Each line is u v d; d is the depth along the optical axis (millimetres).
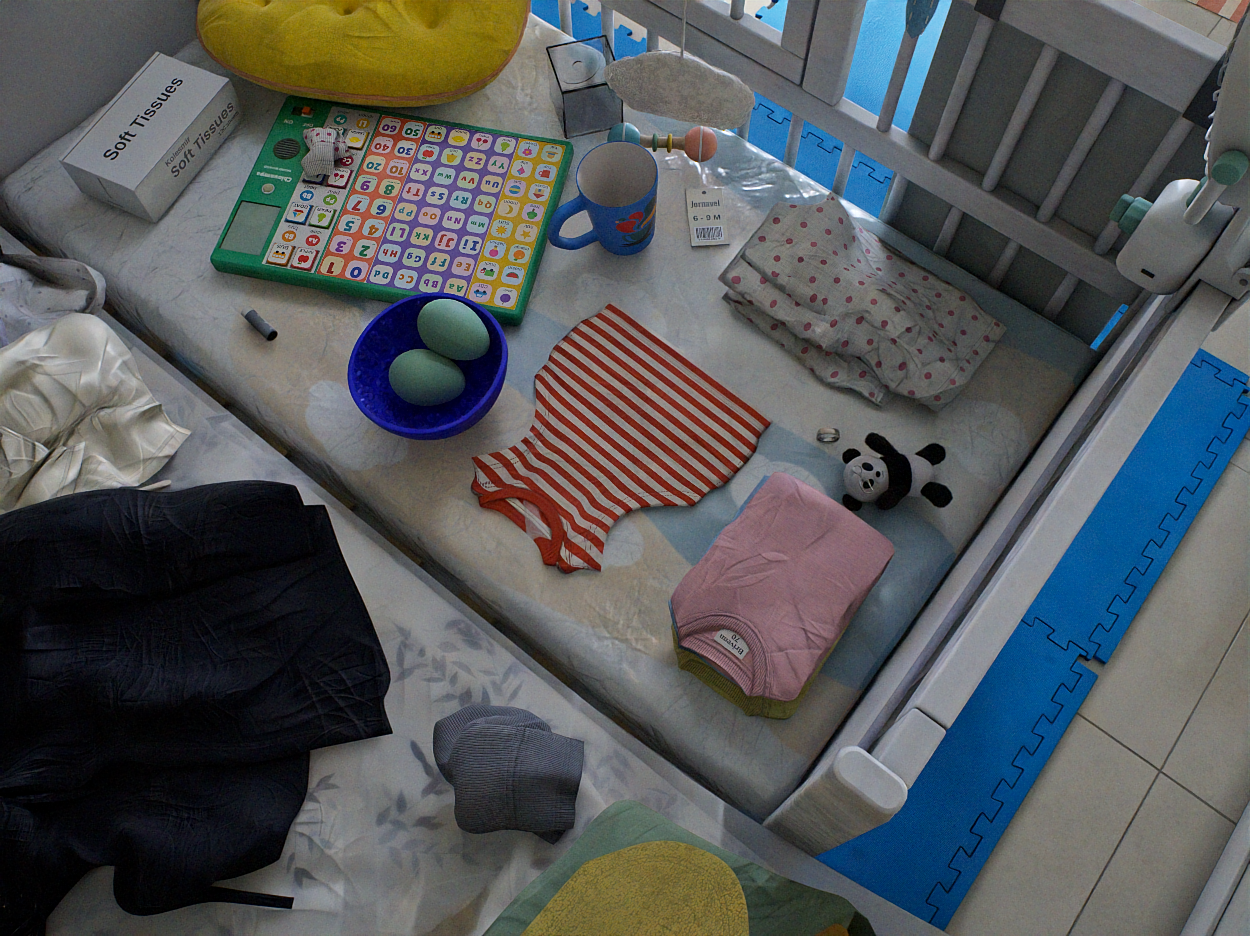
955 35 1017
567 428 1097
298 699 938
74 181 1214
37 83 1232
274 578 983
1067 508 672
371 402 1058
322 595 982
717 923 709
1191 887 1445
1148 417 701
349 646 961
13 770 883
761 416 1104
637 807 845
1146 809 1490
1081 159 1005
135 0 1271
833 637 949
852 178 1975
